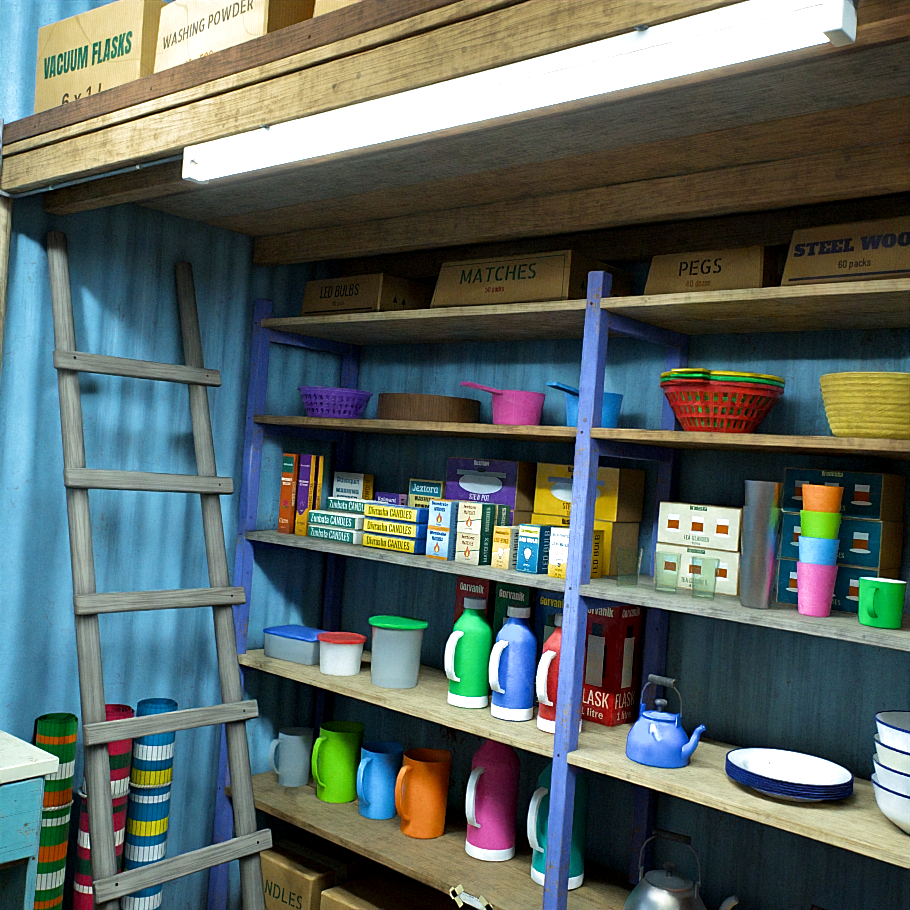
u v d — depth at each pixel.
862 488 2.023
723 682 2.384
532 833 2.382
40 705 2.552
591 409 2.176
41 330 2.502
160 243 2.739
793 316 2.108
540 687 2.292
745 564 1.999
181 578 2.840
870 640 1.774
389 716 3.084
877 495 2.004
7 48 2.415
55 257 2.460
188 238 2.807
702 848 2.392
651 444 2.316
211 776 2.957
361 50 1.550
